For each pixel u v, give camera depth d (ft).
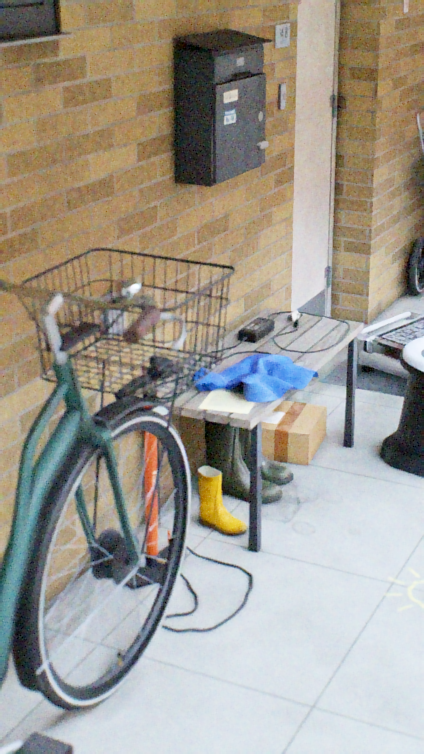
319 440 13.615
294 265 16.501
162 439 9.313
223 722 8.924
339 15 16.791
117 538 8.802
